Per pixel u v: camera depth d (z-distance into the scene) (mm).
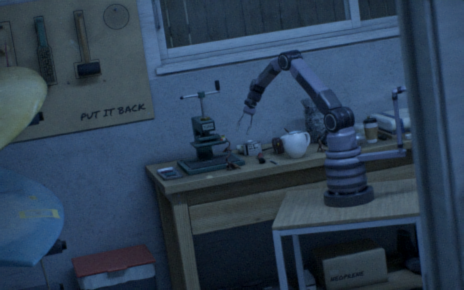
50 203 3971
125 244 5374
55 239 3466
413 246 5451
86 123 5228
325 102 4535
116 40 5198
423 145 1865
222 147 5407
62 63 5159
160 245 5415
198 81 5329
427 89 1808
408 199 4500
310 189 4911
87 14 5149
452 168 1800
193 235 5444
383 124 5216
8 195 4170
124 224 5358
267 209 4971
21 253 3237
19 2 5084
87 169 5275
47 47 5097
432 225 1892
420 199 1930
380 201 4531
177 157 5364
